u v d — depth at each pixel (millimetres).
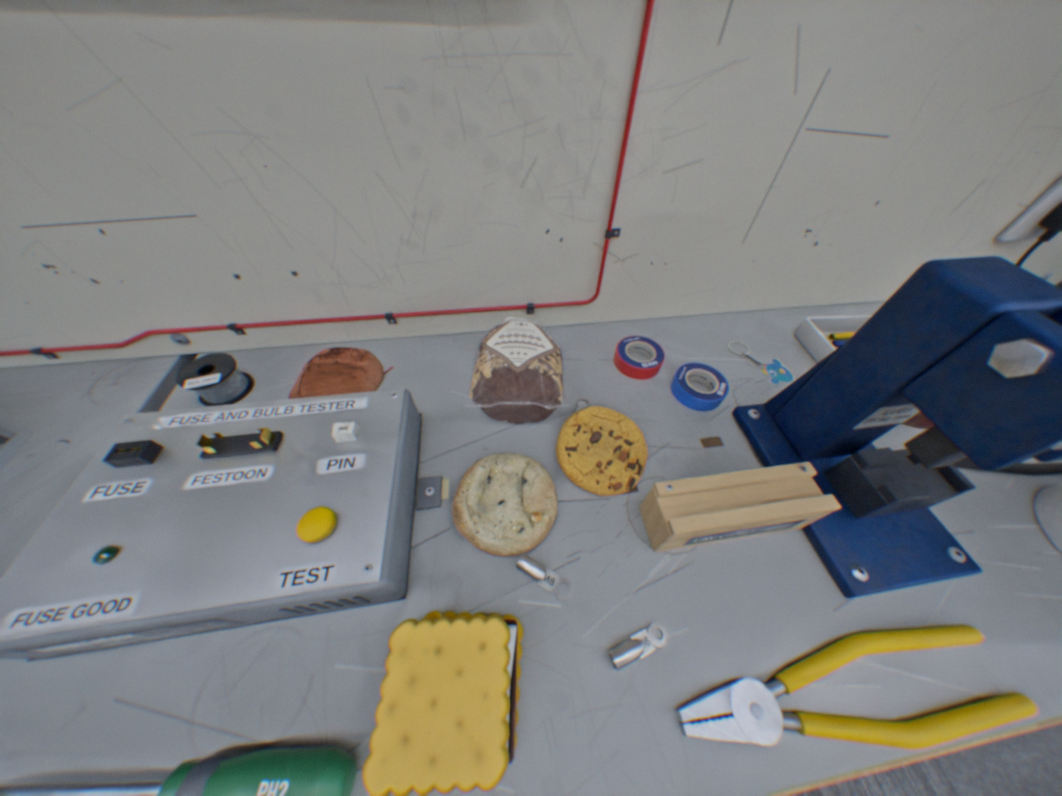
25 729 213
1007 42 301
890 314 247
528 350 311
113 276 337
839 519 300
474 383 322
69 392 378
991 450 203
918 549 286
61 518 238
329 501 251
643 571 281
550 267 402
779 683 232
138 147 267
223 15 224
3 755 206
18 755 207
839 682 240
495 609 261
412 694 193
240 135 271
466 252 373
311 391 377
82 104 245
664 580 278
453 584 271
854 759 216
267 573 220
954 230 451
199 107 255
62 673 231
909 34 286
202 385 347
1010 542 306
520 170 320
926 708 233
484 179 321
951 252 480
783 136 331
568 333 466
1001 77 321
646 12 249
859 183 380
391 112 274
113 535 232
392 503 254
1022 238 467
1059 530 302
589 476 318
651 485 330
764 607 268
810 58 288
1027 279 211
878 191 391
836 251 448
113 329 379
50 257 316
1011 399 193
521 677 237
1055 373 176
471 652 206
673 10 254
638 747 217
